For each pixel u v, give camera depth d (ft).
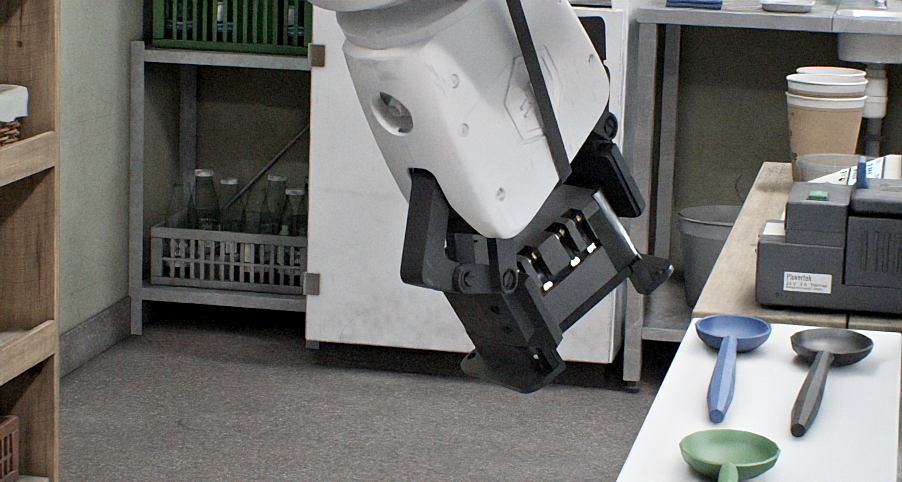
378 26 2.970
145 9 18.908
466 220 3.059
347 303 17.797
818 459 4.995
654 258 3.408
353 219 17.673
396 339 17.767
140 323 19.000
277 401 17.023
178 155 20.036
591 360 17.487
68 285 17.571
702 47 19.139
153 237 18.999
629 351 17.561
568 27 3.134
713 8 17.144
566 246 3.300
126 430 16.092
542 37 3.082
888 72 18.871
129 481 14.880
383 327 17.772
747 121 19.168
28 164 12.904
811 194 6.470
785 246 6.460
